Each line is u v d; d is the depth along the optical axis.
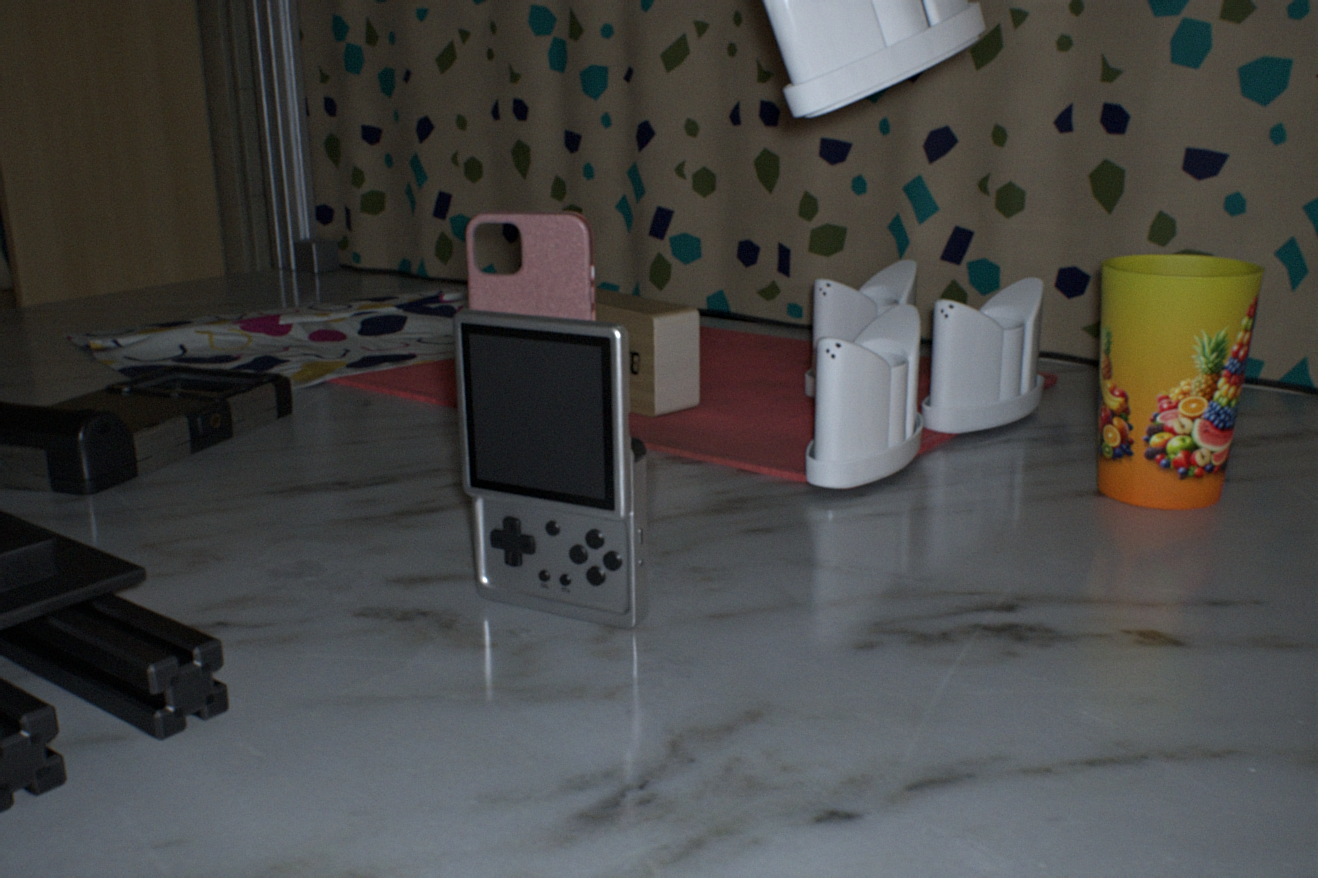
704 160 1.195
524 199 1.336
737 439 0.808
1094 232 0.985
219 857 0.394
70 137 1.596
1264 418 0.855
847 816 0.411
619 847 0.396
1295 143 0.891
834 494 0.716
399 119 1.425
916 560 0.620
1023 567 0.610
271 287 1.415
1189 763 0.439
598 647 0.532
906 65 0.604
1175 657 0.517
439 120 1.383
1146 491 0.686
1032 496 0.709
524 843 0.399
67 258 1.619
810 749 0.451
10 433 0.743
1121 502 0.697
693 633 0.544
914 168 1.055
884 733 0.461
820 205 1.121
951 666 0.511
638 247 1.259
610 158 1.259
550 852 0.394
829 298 0.876
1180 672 0.504
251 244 1.769
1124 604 0.567
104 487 0.737
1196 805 0.414
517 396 0.533
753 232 1.174
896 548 0.636
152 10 1.652
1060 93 0.982
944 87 1.029
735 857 0.390
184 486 0.744
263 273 1.513
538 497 0.542
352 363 1.024
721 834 0.402
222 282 1.453
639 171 1.233
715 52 1.162
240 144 1.732
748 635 0.541
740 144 1.164
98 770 0.444
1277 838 0.396
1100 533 0.652
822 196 1.118
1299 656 0.516
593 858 0.391
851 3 0.592
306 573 0.614
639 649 0.530
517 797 0.424
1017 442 0.808
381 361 1.030
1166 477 0.679
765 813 0.413
